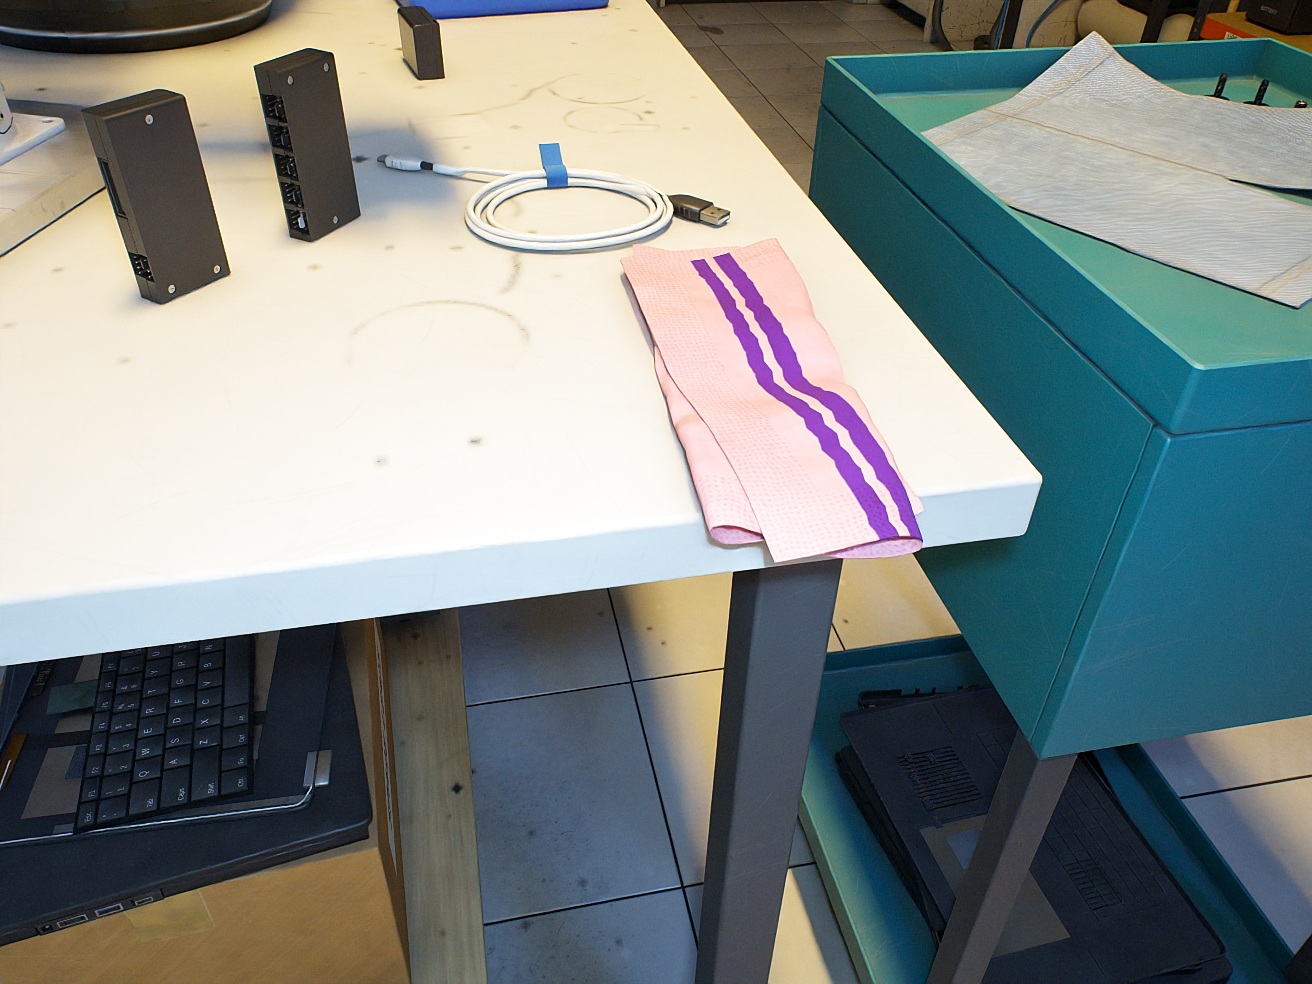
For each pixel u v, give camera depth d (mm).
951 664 1235
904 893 996
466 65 778
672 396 407
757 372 431
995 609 609
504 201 577
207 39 794
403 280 496
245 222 543
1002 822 631
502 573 356
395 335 454
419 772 1012
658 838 1170
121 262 501
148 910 694
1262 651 560
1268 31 2461
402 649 1140
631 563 367
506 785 1220
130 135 429
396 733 1049
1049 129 742
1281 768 1279
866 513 348
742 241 544
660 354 436
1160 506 470
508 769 1239
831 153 782
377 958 802
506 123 679
